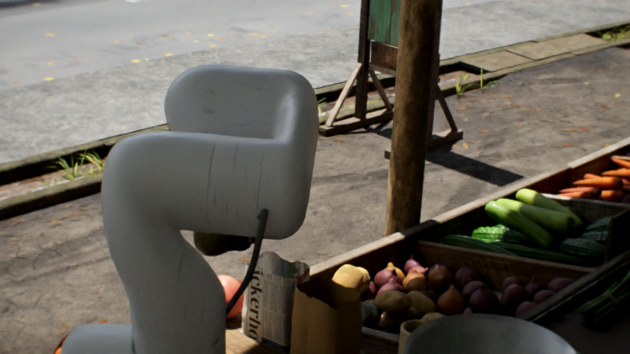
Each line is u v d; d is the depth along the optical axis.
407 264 2.181
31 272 3.669
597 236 2.210
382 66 5.336
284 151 0.820
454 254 2.141
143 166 0.809
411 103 2.149
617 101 6.306
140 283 0.801
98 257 3.826
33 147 4.773
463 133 5.496
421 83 2.135
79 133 4.999
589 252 2.149
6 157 4.625
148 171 0.808
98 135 4.981
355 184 4.691
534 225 2.284
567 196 2.524
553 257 2.178
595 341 1.543
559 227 2.264
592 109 6.092
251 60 6.524
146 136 0.830
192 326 0.821
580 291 1.672
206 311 0.825
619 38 8.062
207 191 0.807
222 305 0.843
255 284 1.672
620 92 6.525
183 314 0.813
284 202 0.807
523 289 1.898
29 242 3.917
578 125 5.754
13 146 4.775
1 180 4.471
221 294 0.843
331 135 5.353
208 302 0.825
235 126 0.901
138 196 0.801
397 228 2.256
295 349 1.635
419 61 2.114
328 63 6.534
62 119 5.204
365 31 5.317
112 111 5.367
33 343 3.185
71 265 3.747
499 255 2.060
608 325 1.594
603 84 6.696
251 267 0.842
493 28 7.884
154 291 0.801
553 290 1.886
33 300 3.464
